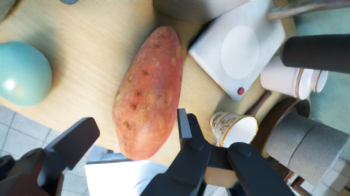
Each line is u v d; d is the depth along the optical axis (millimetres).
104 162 348
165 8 143
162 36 127
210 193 827
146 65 117
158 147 134
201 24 185
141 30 156
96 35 138
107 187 374
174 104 128
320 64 98
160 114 113
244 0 101
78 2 118
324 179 706
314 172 241
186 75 205
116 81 166
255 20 194
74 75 143
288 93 238
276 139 341
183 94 215
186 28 178
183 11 141
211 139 288
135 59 126
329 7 118
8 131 686
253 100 303
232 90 227
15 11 93
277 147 337
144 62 118
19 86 85
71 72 140
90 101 161
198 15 147
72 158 64
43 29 113
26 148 776
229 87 221
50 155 52
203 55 179
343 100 347
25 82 88
